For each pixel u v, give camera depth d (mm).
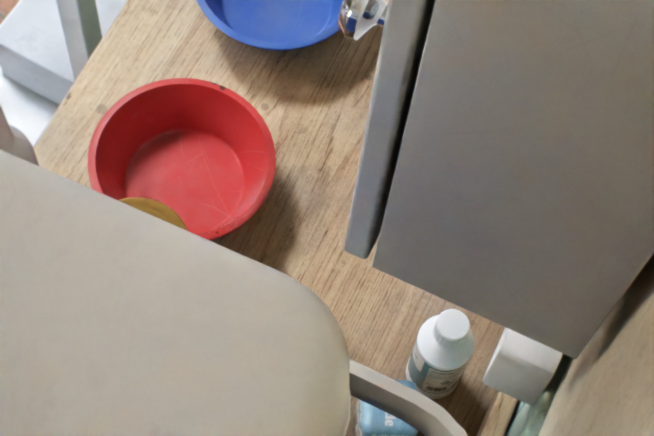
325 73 1315
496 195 648
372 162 678
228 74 1308
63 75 1911
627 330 693
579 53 522
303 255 1235
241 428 397
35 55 1921
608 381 679
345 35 641
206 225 1239
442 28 548
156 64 1307
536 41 527
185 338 408
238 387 402
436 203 683
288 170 1270
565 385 887
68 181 430
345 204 1259
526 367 916
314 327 414
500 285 733
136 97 1235
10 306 408
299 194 1260
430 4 559
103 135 1219
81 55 1521
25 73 1968
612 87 532
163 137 1273
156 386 401
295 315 414
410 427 1103
